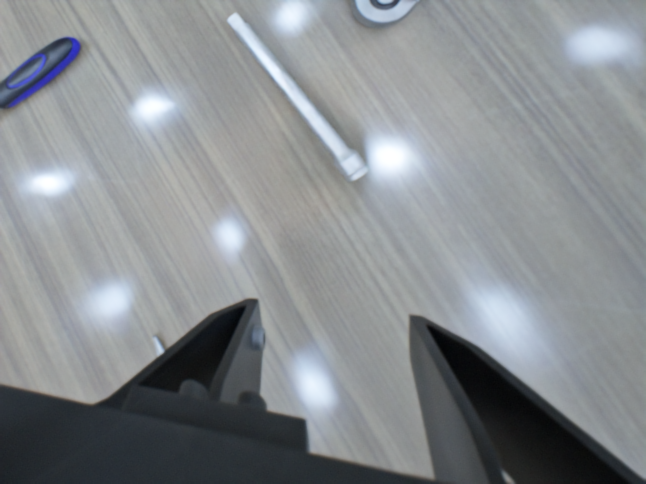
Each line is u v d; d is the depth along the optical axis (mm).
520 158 229
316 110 258
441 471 71
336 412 266
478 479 52
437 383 70
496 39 233
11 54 367
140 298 319
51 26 350
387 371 255
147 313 317
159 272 313
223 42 293
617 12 213
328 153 267
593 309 218
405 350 251
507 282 232
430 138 245
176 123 307
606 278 216
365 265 259
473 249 238
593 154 217
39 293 357
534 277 227
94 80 334
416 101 248
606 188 215
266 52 269
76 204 341
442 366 69
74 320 343
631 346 212
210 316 93
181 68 305
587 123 218
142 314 319
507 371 70
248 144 287
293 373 276
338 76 264
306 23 272
